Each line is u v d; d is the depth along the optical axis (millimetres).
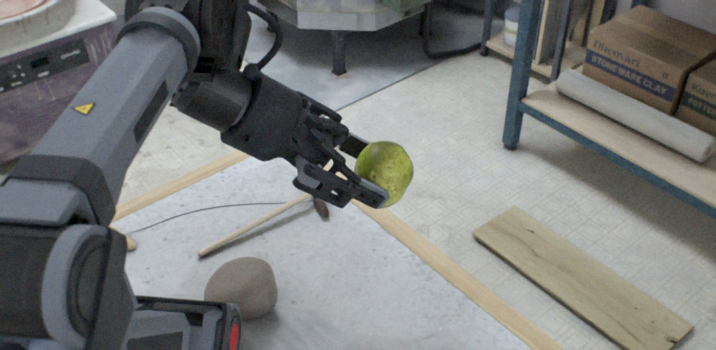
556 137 2428
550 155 2352
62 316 332
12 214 358
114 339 385
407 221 2118
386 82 2710
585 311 1812
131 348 453
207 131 2492
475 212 2144
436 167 2314
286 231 925
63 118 425
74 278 337
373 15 2582
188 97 605
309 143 659
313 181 631
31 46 2146
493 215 2132
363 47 2921
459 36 2978
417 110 2569
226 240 899
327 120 707
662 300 1867
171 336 524
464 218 2124
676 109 2144
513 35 2741
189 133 2485
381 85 2694
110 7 2933
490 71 2768
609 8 2613
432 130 2473
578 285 1884
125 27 508
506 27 2750
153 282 860
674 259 1980
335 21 2613
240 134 625
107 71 468
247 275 775
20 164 386
